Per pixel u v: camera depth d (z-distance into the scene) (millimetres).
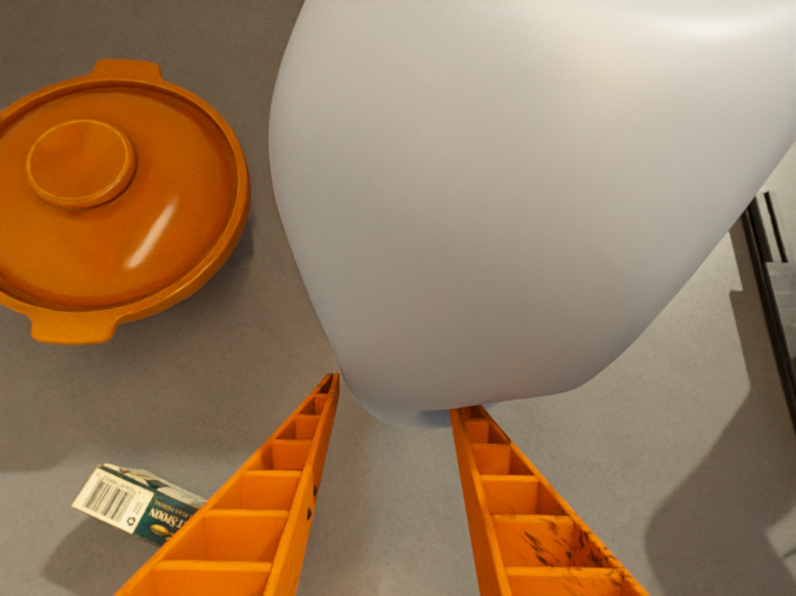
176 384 513
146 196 407
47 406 495
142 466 485
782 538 515
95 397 502
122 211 400
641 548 500
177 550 92
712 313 592
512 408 534
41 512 465
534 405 538
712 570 499
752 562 505
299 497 104
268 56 659
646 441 535
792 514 524
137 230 399
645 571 493
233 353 528
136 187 408
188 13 671
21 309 391
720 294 601
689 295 597
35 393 498
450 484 504
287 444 126
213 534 100
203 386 514
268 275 560
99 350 517
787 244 596
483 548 98
